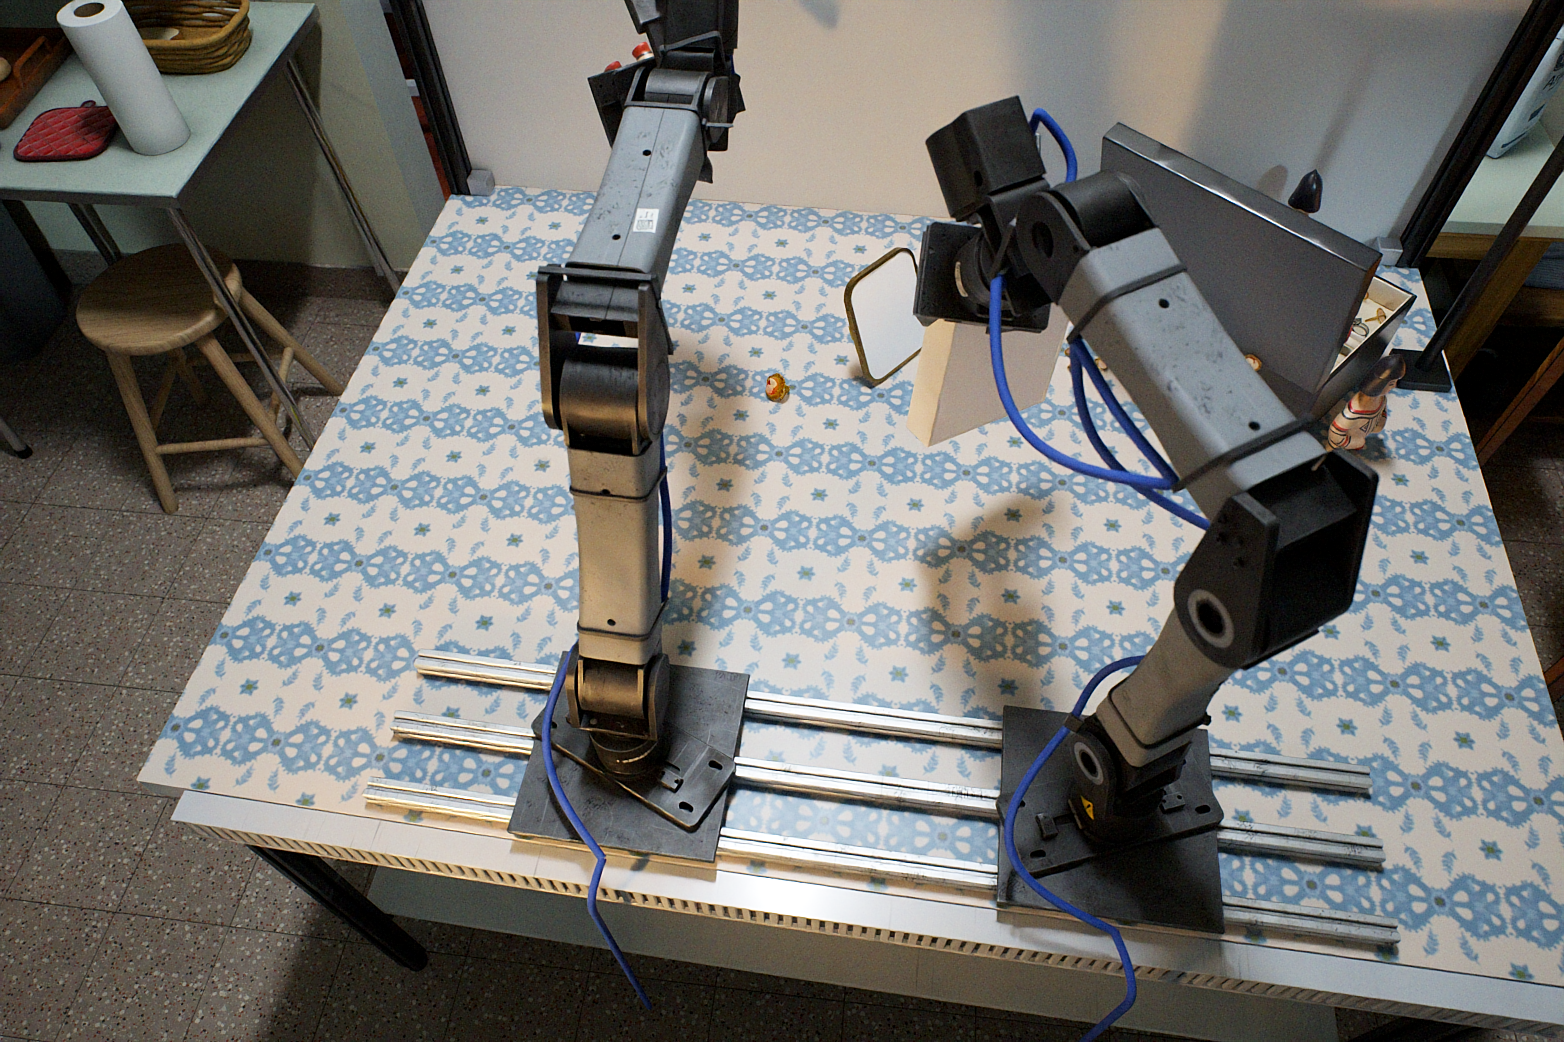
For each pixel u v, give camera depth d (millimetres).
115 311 1912
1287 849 921
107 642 2015
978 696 1036
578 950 1657
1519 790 963
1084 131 1337
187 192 1644
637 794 946
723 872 942
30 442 2329
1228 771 974
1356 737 999
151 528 2177
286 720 1038
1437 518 1149
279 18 1927
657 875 942
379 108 2152
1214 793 970
